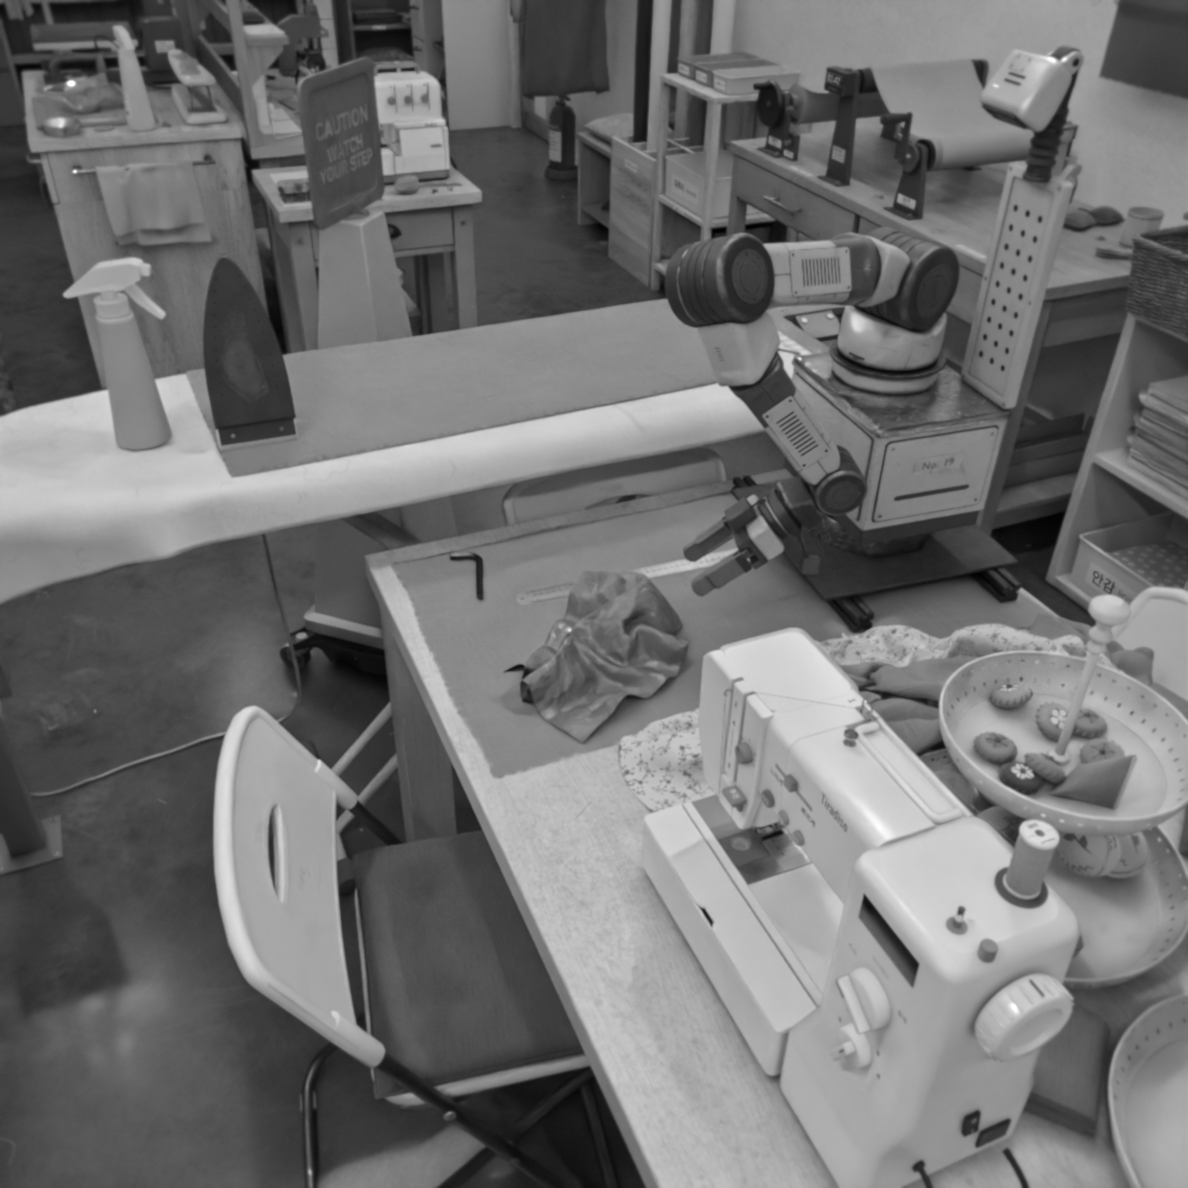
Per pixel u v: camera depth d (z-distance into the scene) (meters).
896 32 3.668
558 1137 1.732
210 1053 1.840
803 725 0.971
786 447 1.411
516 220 5.536
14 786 2.081
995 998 0.791
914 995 0.812
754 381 1.330
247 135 3.458
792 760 0.957
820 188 3.235
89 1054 1.837
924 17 3.536
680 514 1.831
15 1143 1.717
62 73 3.786
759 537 1.478
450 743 1.387
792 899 1.090
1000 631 1.433
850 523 1.612
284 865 1.280
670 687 1.469
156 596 2.885
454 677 1.480
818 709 0.989
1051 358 3.345
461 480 1.666
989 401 1.557
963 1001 0.788
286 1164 1.694
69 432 1.696
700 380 1.882
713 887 1.101
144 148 3.359
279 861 1.288
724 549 1.746
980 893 0.824
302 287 3.306
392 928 1.446
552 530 1.784
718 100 3.982
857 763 0.933
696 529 1.793
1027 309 1.457
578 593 1.576
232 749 1.306
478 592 1.622
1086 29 2.995
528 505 1.860
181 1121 1.747
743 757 1.010
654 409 1.787
